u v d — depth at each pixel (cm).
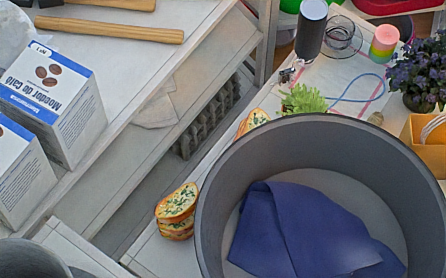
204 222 177.0
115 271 168.9
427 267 177.4
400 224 192.0
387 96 210.7
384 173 189.9
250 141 183.7
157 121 223.7
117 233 245.3
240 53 234.8
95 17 198.4
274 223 191.2
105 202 213.5
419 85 184.2
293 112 198.3
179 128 223.6
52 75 163.1
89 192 214.9
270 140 187.6
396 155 183.5
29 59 164.9
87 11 199.3
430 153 185.9
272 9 230.5
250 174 192.6
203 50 235.3
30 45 166.4
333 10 223.6
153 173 254.4
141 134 222.8
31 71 163.6
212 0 200.7
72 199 214.0
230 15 240.9
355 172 196.1
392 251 189.6
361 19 222.1
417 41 197.2
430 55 189.1
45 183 172.6
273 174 198.2
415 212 185.2
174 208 187.3
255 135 183.6
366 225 192.8
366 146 187.8
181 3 200.3
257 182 193.8
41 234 172.7
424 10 243.3
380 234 191.7
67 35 196.0
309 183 197.8
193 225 172.1
